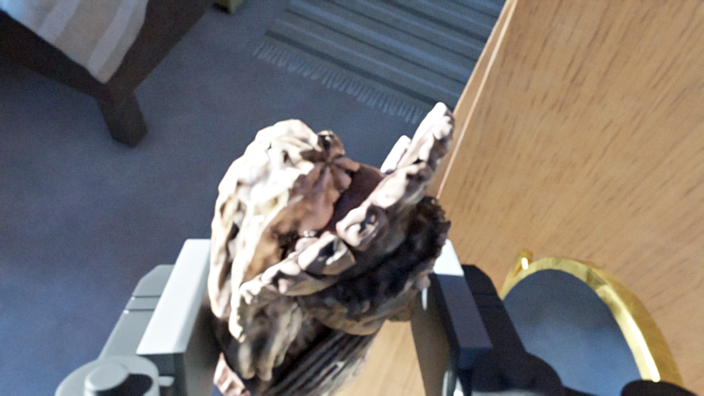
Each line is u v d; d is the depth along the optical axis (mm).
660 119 266
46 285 1269
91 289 1273
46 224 1342
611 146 289
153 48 1377
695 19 227
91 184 1406
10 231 1326
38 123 1481
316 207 82
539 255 383
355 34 1752
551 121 292
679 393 82
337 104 1610
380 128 1581
